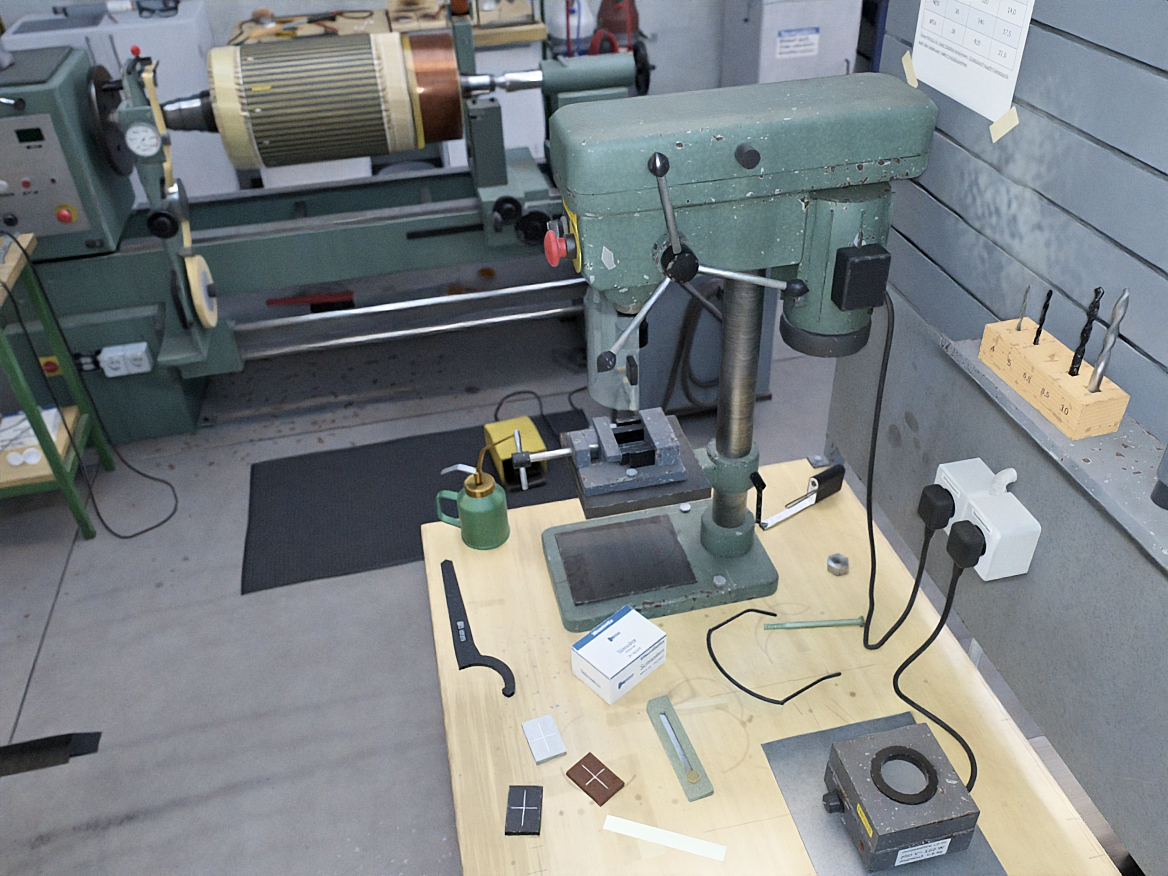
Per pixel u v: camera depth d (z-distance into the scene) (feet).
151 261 9.547
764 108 3.307
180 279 8.585
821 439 10.051
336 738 7.248
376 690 7.602
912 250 4.039
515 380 11.180
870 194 3.580
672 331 9.286
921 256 3.975
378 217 9.821
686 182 3.270
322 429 10.520
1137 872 3.604
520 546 4.838
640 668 4.070
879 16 14.494
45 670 7.889
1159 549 2.419
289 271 9.924
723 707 4.000
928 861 3.423
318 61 9.044
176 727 7.382
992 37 3.284
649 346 9.342
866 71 17.100
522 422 9.815
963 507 3.639
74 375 9.341
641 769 3.776
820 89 3.455
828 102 3.334
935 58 3.639
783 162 3.307
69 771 7.097
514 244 10.304
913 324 4.125
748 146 3.203
